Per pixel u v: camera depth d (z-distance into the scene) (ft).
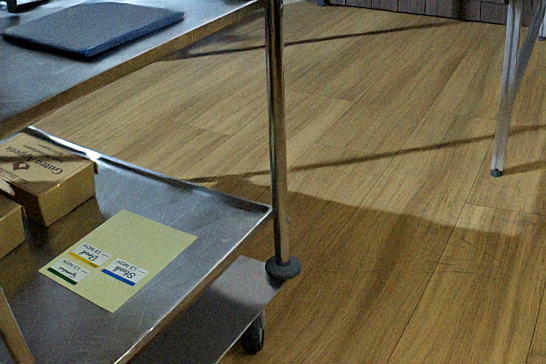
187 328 2.625
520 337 3.102
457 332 3.196
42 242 2.586
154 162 5.116
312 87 6.893
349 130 5.863
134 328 2.116
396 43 8.444
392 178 4.995
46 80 1.792
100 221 2.841
